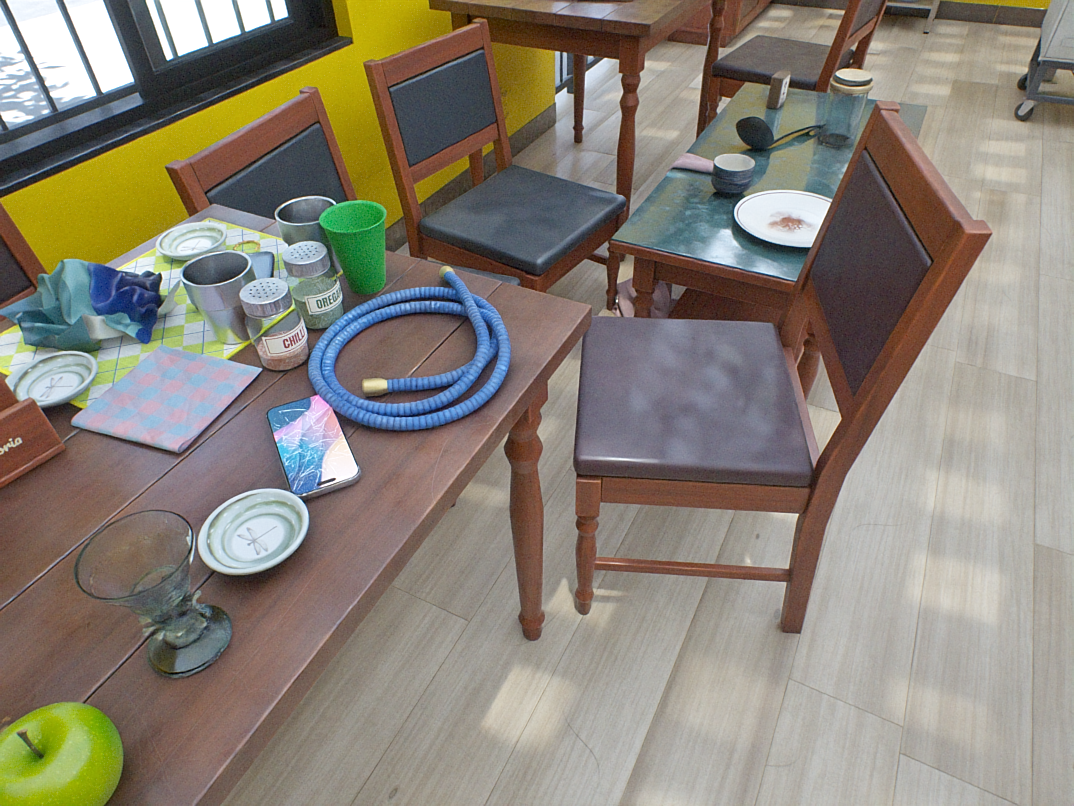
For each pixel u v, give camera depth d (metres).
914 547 1.580
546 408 1.933
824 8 4.727
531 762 1.260
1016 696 1.333
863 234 1.109
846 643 1.415
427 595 1.511
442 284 0.998
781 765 1.249
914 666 1.378
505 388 0.833
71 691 0.573
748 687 1.352
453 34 1.884
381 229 0.929
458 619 1.468
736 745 1.275
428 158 1.931
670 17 2.022
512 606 1.488
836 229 1.219
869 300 1.055
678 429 1.207
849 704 1.327
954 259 0.864
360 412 0.779
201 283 0.888
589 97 3.640
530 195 2.025
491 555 1.583
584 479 1.188
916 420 1.873
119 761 0.498
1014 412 1.889
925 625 1.441
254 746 0.553
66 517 0.704
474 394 0.826
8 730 0.480
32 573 0.656
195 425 0.790
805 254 1.592
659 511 1.666
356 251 0.924
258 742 0.557
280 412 0.797
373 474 0.737
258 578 0.647
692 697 1.340
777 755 1.261
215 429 0.792
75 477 0.742
